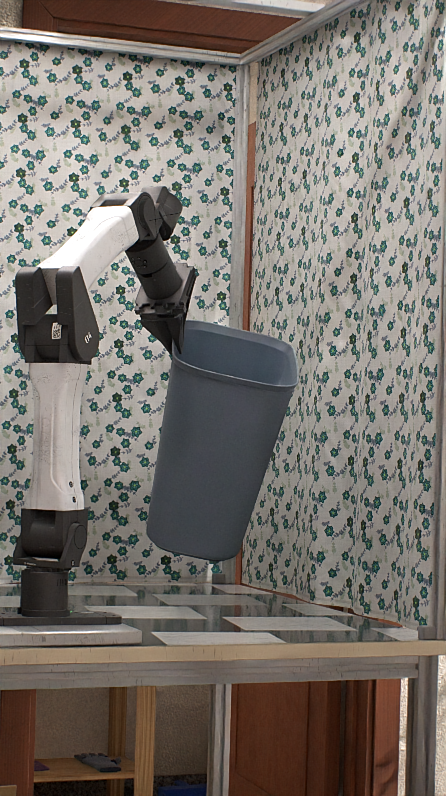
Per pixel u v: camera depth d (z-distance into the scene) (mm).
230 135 3043
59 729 4975
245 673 2138
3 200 2875
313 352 2731
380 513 2475
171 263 2393
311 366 2739
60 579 2124
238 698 4383
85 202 2928
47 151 2916
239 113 3001
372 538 2490
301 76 2833
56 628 2081
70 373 2135
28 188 2895
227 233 3038
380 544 2473
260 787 4192
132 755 5054
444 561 2232
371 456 2501
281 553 2846
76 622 2124
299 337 2812
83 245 2192
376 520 2483
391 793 3679
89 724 5008
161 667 2090
